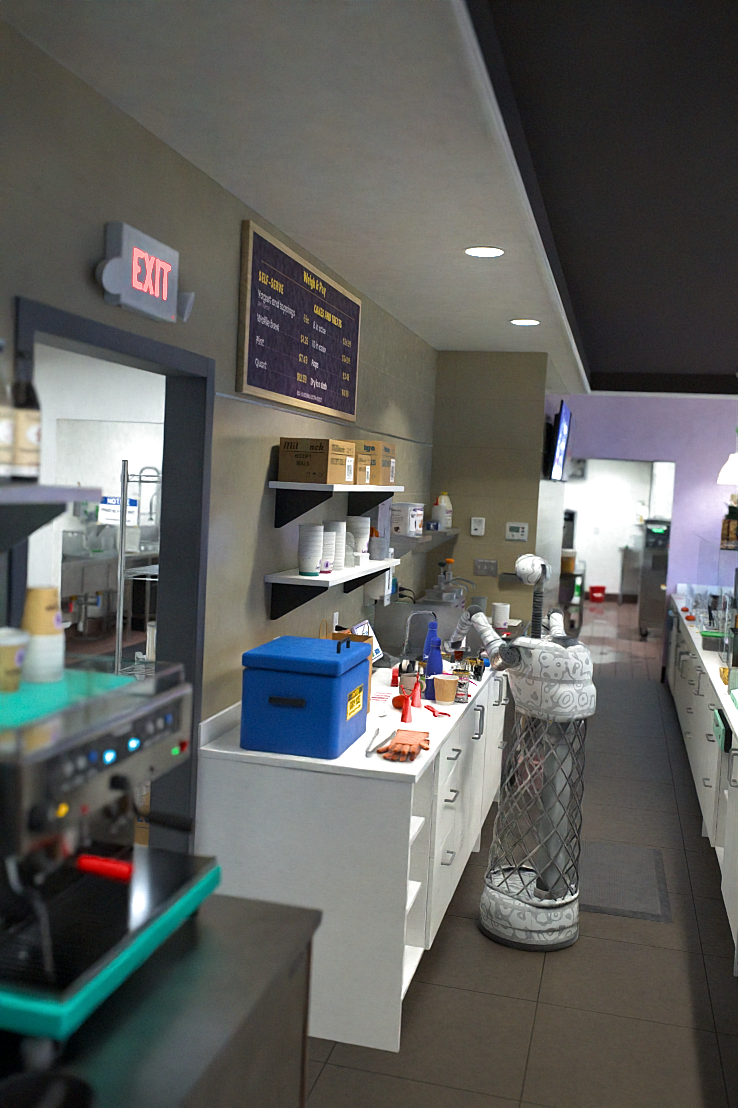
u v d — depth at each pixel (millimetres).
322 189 3231
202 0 1975
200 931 2000
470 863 4844
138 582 11151
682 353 7996
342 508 4890
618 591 16589
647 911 4357
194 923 2034
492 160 2858
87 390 7042
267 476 3834
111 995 1741
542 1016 3475
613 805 5850
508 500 6941
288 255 3814
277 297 3725
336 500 4779
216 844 3326
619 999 3618
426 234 3750
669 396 9383
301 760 3238
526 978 3738
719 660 5851
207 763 3319
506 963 3847
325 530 4219
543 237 4058
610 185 3701
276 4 1976
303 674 3275
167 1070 1532
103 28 2124
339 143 2779
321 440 3822
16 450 2053
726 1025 3476
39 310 2276
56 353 7085
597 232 4383
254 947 1944
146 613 10956
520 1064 3179
